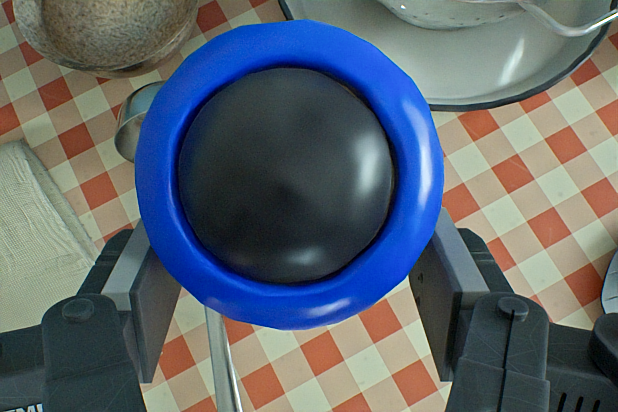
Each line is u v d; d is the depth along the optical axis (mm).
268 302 106
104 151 467
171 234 106
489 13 367
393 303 424
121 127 422
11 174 424
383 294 108
